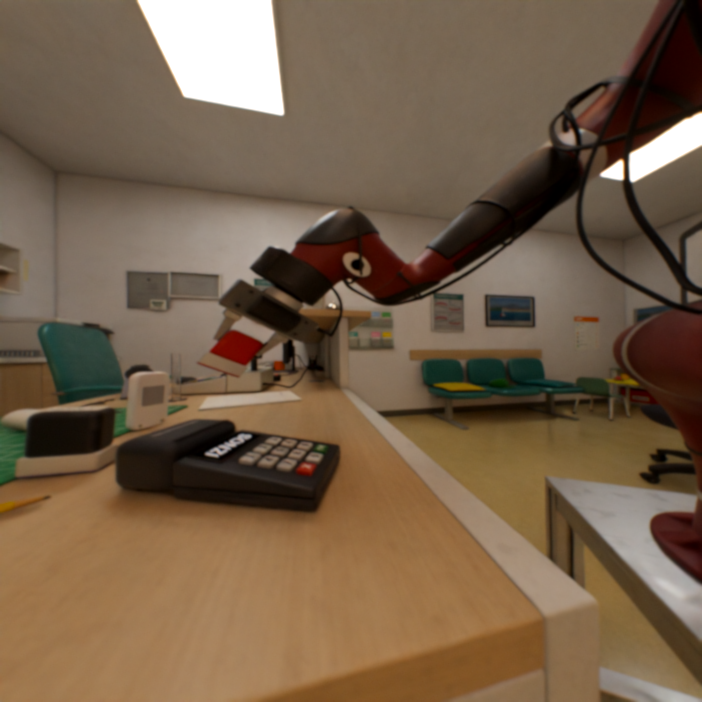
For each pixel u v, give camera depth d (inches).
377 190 86.07
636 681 15.58
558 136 10.93
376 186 84.02
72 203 76.96
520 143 67.32
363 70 49.74
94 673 3.16
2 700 2.92
